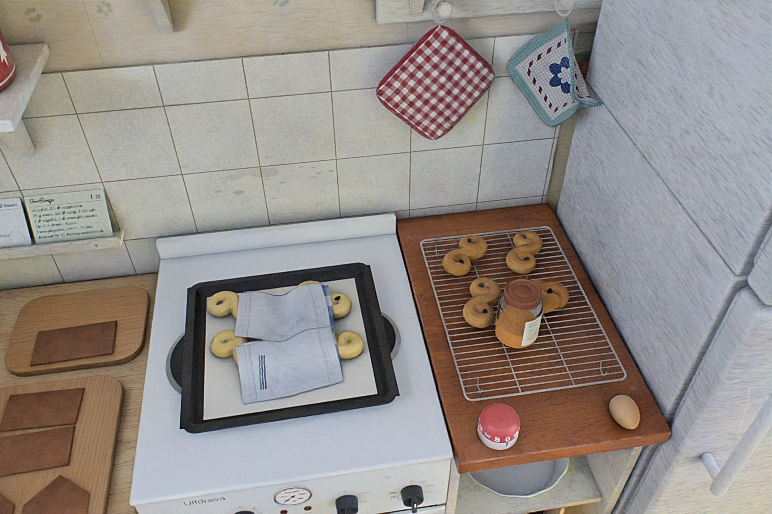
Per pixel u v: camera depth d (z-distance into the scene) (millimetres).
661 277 1066
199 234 1382
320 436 1084
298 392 1128
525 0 1161
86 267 1430
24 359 1274
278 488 1053
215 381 1151
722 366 930
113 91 1170
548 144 1397
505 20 1202
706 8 875
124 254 1422
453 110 1255
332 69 1206
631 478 1258
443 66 1187
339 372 1154
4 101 957
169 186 1323
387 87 1194
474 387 1141
